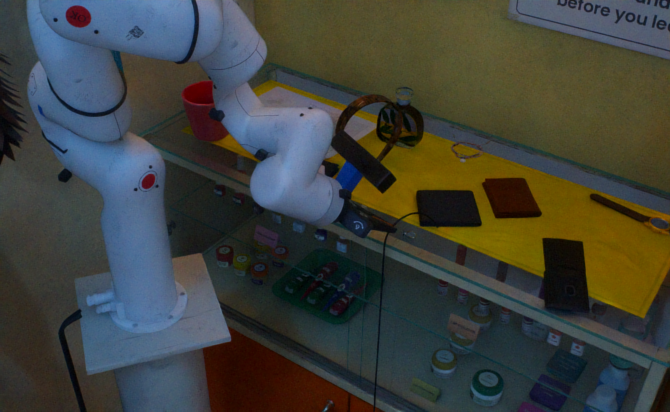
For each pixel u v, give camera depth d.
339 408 1.642
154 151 1.045
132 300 1.152
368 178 1.097
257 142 1.069
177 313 1.194
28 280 1.544
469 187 1.448
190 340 1.160
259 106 1.097
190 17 0.814
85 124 0.959
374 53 1.699
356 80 1.766
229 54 0.920
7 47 1.320
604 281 1.228
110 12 0.790
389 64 1.689
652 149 1.424
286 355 1.661
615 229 1.344
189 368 1.243
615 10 1.335
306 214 1.074
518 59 1.499
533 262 1.266
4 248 1.465
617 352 1.132
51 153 1.482
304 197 1.047
